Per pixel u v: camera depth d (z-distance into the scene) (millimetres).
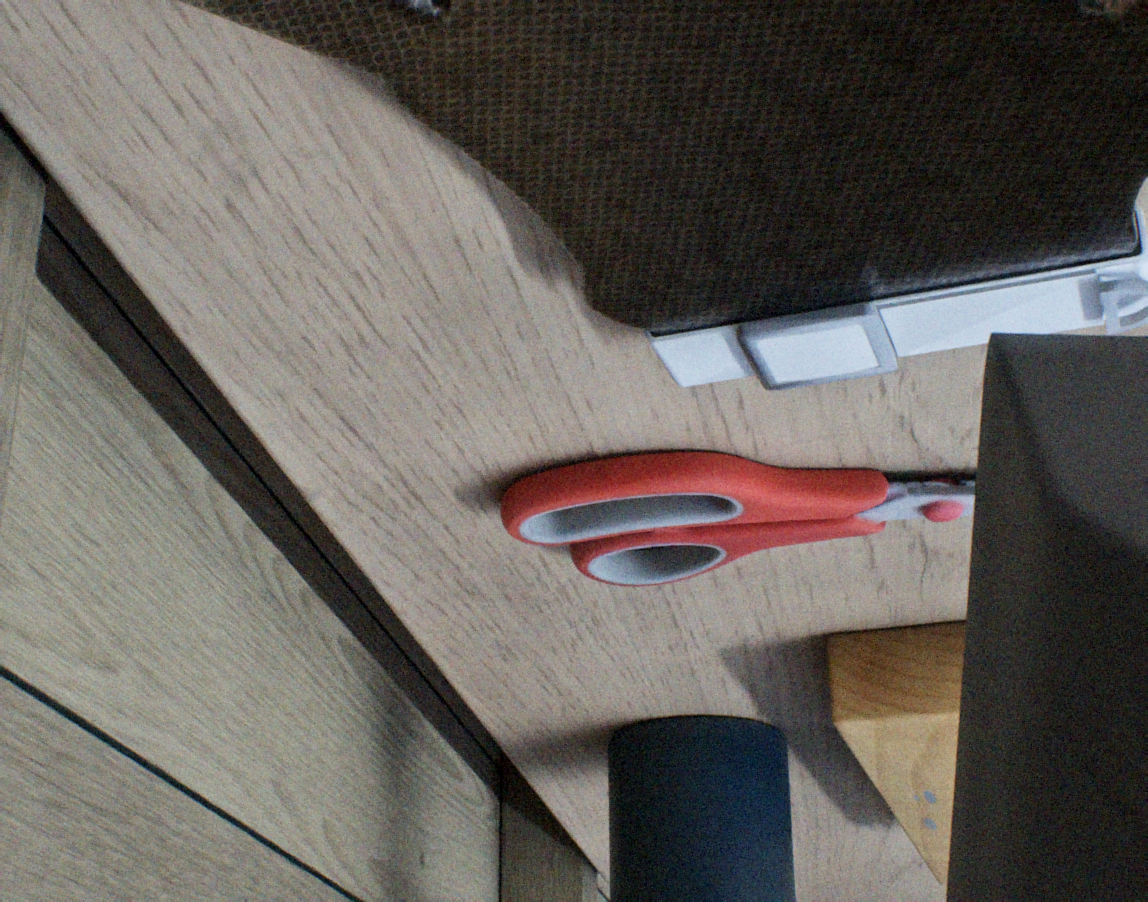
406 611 580
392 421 447
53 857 445
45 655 448
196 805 542
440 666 635
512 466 473
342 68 313
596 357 415
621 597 568
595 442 459
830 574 550
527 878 975
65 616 461
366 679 741
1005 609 58
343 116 327
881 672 591
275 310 394
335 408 440
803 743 733
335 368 420
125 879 487
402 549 529
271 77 316
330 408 440
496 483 483
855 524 484
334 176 345
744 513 475
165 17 300
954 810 82
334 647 699
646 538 493
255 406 439
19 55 310
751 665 635
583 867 973
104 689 482
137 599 508
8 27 302
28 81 316
